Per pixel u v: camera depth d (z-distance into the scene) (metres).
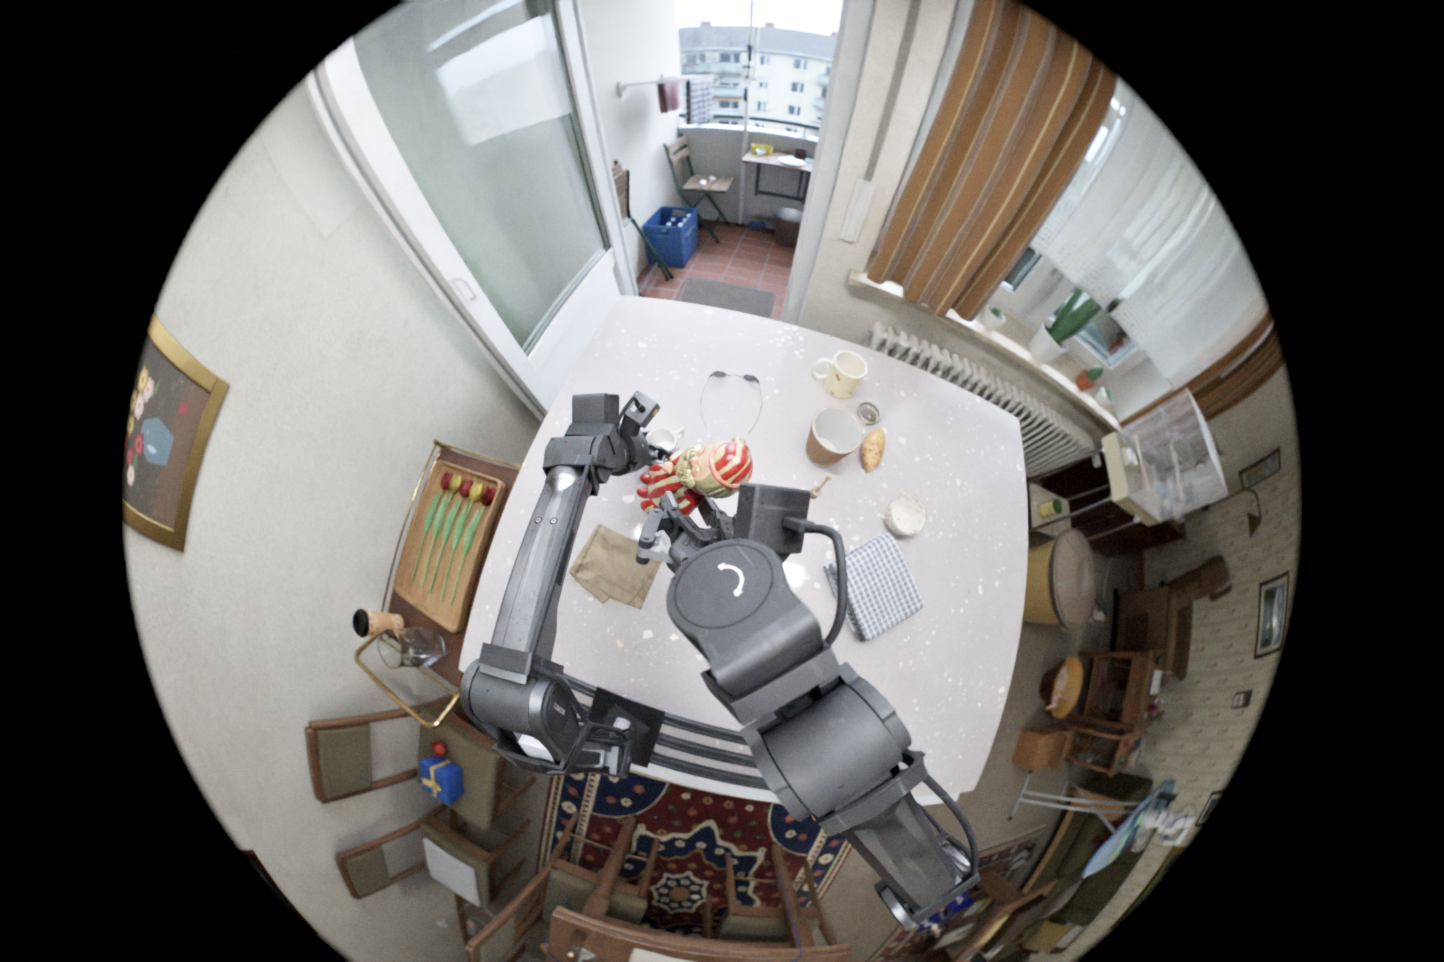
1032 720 1.060
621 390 0.735
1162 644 0.603
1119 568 1.284
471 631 0.572
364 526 0.626
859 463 0.681
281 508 0.335
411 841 0.538
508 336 0.736
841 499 0.658
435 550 0.727
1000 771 0.985
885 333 1.009
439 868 0.464
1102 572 1.290
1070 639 1.182
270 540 0.302
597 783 1.073
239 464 0.198
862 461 0.683
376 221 0.333
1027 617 1.021
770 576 0.144
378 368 0.560
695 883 0.886
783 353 0.767
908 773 0.106
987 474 0.677
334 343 0.392
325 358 0.381
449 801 0.562
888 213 0.769
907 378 0.754
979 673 0.536
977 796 0.953
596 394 0.392
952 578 0.604
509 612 0.236
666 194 1.743
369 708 0.587
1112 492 0.628
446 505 0.747
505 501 0.775
